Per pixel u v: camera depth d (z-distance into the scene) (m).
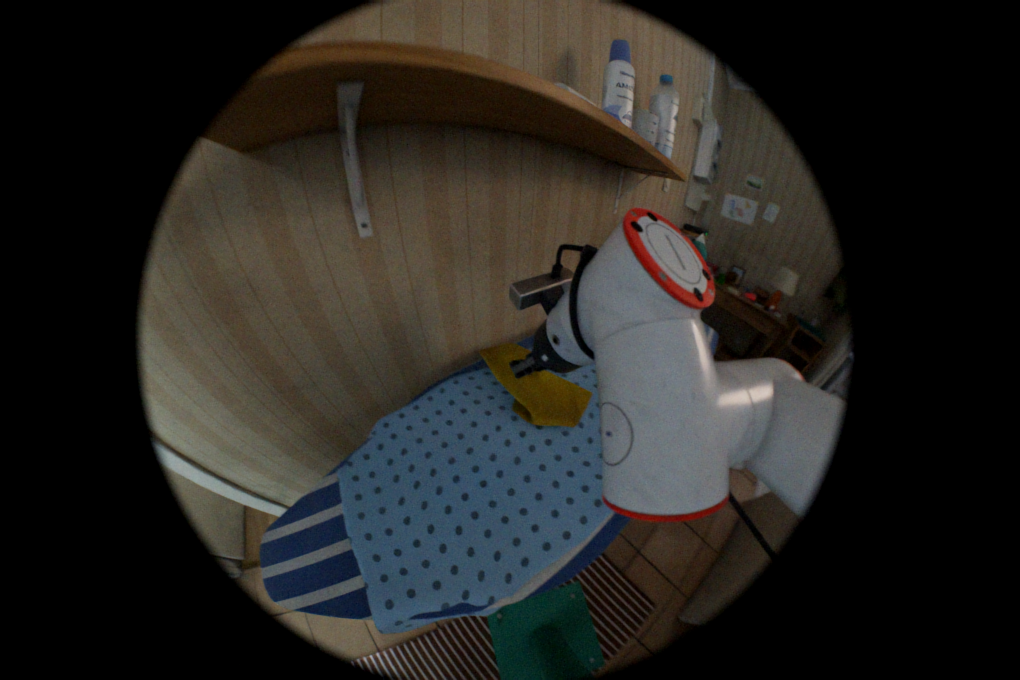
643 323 0.101
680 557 0.540
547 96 0.123
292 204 0.161
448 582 0.152
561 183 0.360
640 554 0.609
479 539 0.194
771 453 0.061
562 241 0.453
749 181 0.847
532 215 0.368
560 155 0.320
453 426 0.319
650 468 0.078
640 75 0.269
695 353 0.084
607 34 0.176
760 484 0.656
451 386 0.379
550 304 0.240
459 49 0.142
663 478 0.072
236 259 0.145
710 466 0.064
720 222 1.208
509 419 0.330
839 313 0.452
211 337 0.152
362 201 0.206
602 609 0.448
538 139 0.281
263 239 0.157
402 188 0.228
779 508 0.364
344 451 0.398
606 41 0.188
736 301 1.103
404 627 0.116
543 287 0.240
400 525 0.200
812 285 0.680
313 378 0.281
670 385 0.084
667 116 0.277
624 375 0.104
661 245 0.102
